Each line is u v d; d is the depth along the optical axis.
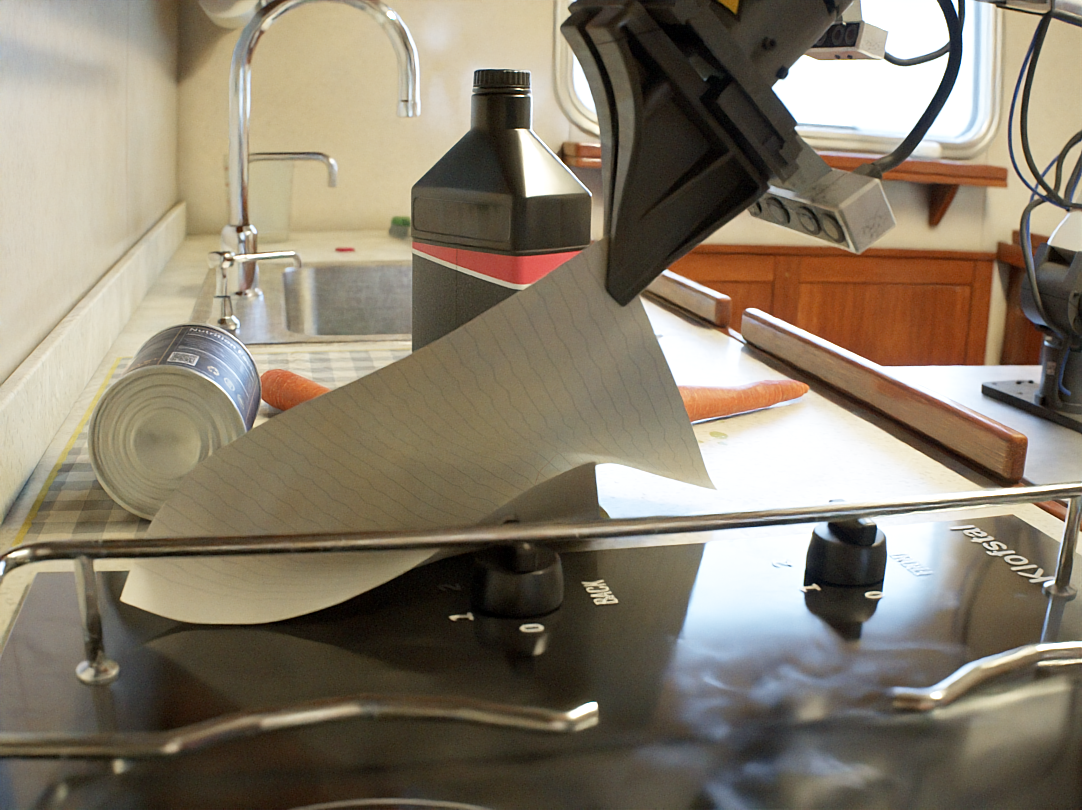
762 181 0.461
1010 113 0.875
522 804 0.341
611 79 0.446
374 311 1.550
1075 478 0.799
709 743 0.377
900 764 0.359
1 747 0.283
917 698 0.324
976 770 0.351
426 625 0.467
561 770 0.361
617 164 0.463
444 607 0.484
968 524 0.587
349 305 1.541
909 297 2.223
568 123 2.004
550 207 0.596
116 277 1.044
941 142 2.155
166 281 1.398
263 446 0.495
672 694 0.412
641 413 0.529
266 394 0.795
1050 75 2.177
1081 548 0.565
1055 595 0.490
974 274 2.238
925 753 0.365
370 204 1.969
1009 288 2.268
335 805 0.335
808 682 0.419
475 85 0.610
